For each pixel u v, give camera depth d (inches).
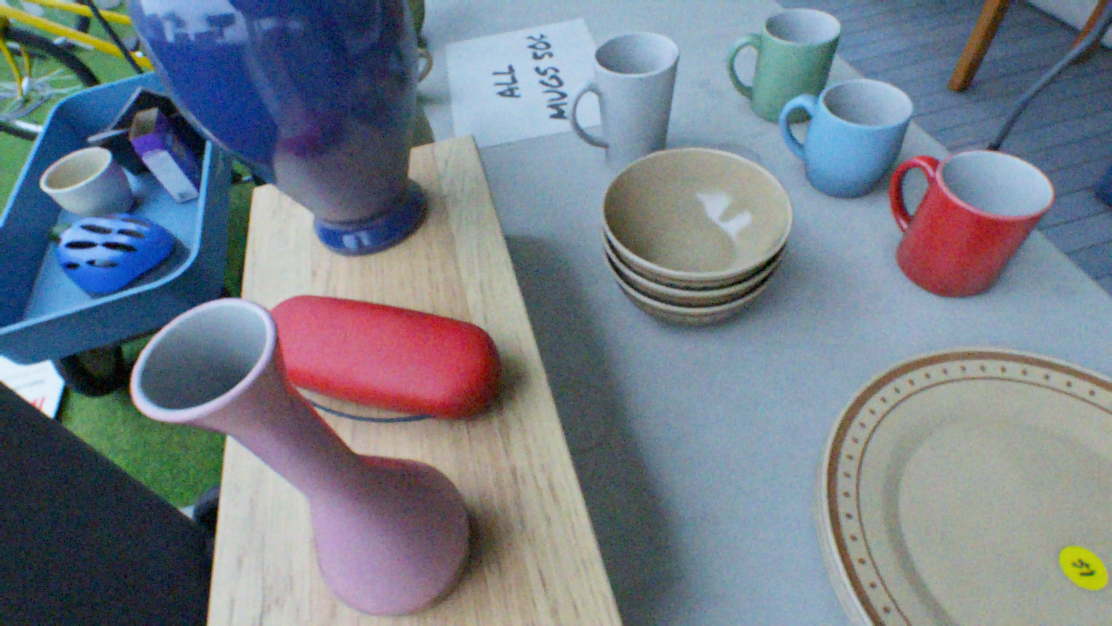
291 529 12.11
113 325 44.36
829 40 23.30
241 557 11.84
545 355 19.84
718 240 19.60
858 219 22.20
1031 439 15.15
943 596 13.15
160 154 51.89
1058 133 66.42
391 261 16.76
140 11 11.00
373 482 8.56
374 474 8.65
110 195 53.33
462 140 20.10
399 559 9.09
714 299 17.05
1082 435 14.97
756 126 26.42
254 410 5.90
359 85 12.31
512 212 24.53
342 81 12.01
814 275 20.74
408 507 9.12
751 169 18.91
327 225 16.71
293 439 6.78
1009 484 14.51
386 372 12.52
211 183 51.90
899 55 79.55
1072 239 56.65
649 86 21.41
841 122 20.49
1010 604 12.90
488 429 13.08
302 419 6.84
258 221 18.55
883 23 85.16
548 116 28.57
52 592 25.76
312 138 12.58
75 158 54.66
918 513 14.33
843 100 22.65
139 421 55.00
